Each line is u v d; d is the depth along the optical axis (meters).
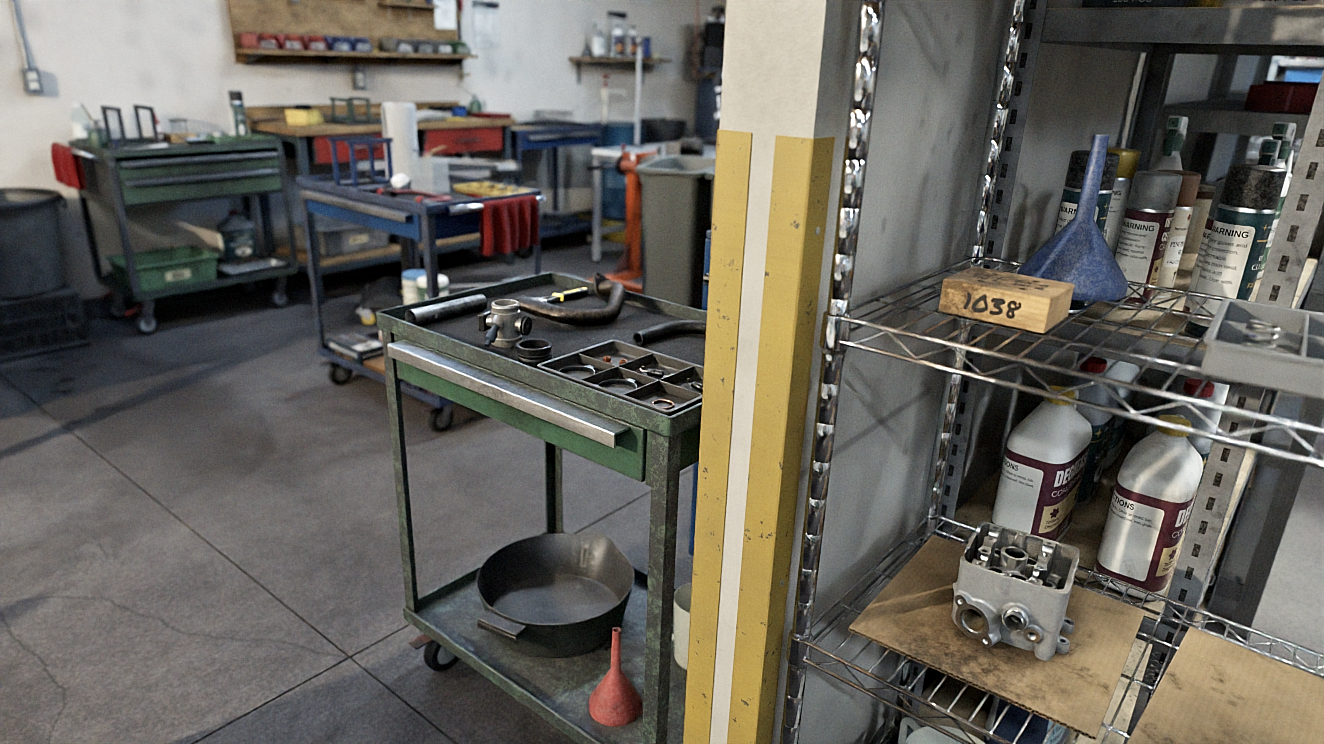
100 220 4.053
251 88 4.432
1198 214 1.702
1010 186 1.244
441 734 1.708
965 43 1.119
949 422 1.331
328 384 3.431
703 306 1.845
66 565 2.209
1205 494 1.183
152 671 1.851
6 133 3.692
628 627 1.840
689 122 7.277
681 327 1.596
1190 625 1.192
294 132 4.113
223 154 4.319
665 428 1.184
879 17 0.827
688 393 1.285
